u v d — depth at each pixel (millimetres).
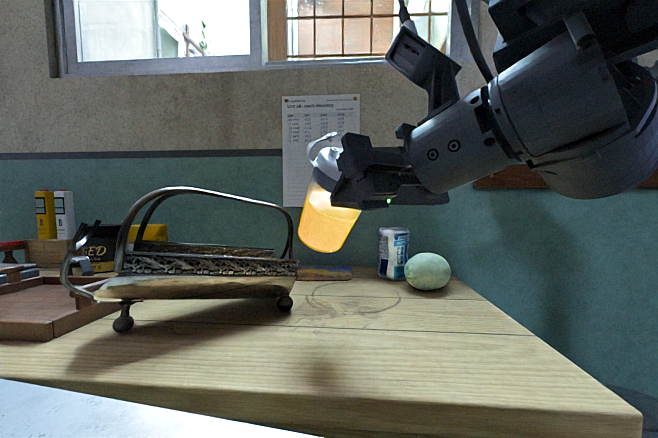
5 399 185
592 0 132
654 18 125
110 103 720
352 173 157
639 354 657
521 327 342
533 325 673
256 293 377
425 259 473
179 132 710
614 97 116
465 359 271
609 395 220
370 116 667
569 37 124
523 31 161
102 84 718
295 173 691
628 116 140
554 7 148
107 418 169
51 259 656
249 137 696
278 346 295
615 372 665
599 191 173
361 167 169
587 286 655
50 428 161
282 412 224
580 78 119
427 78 189
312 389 226
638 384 663
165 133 714
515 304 672
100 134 729
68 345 297
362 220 687
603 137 132
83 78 721
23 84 736
